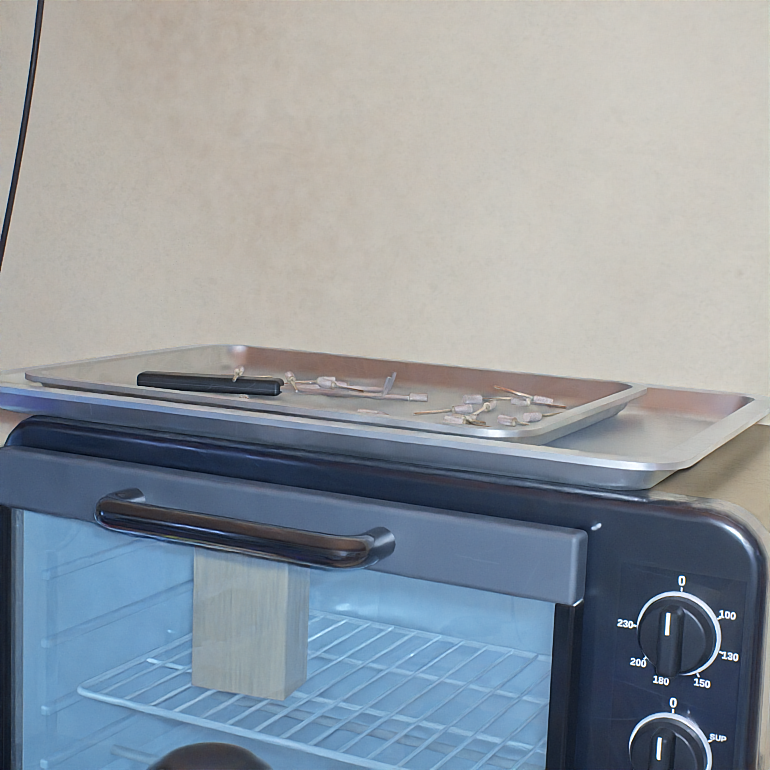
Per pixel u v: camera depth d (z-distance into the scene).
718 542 0.715
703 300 1.068
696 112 1.055
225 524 0.781
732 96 1.041
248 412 0.840
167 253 1.295
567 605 0.735
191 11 1.254
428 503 0.790
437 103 1.153
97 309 1.339
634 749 0.734
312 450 0.836
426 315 1.178
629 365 1.100
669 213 1.073
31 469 0.896
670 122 1.065
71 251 1.347
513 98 1.122
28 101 1.312
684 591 0.726
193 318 1.289
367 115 1.184
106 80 1.306
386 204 1.184
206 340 1.285
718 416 1.013
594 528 0.746
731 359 1.062
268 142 1.232
